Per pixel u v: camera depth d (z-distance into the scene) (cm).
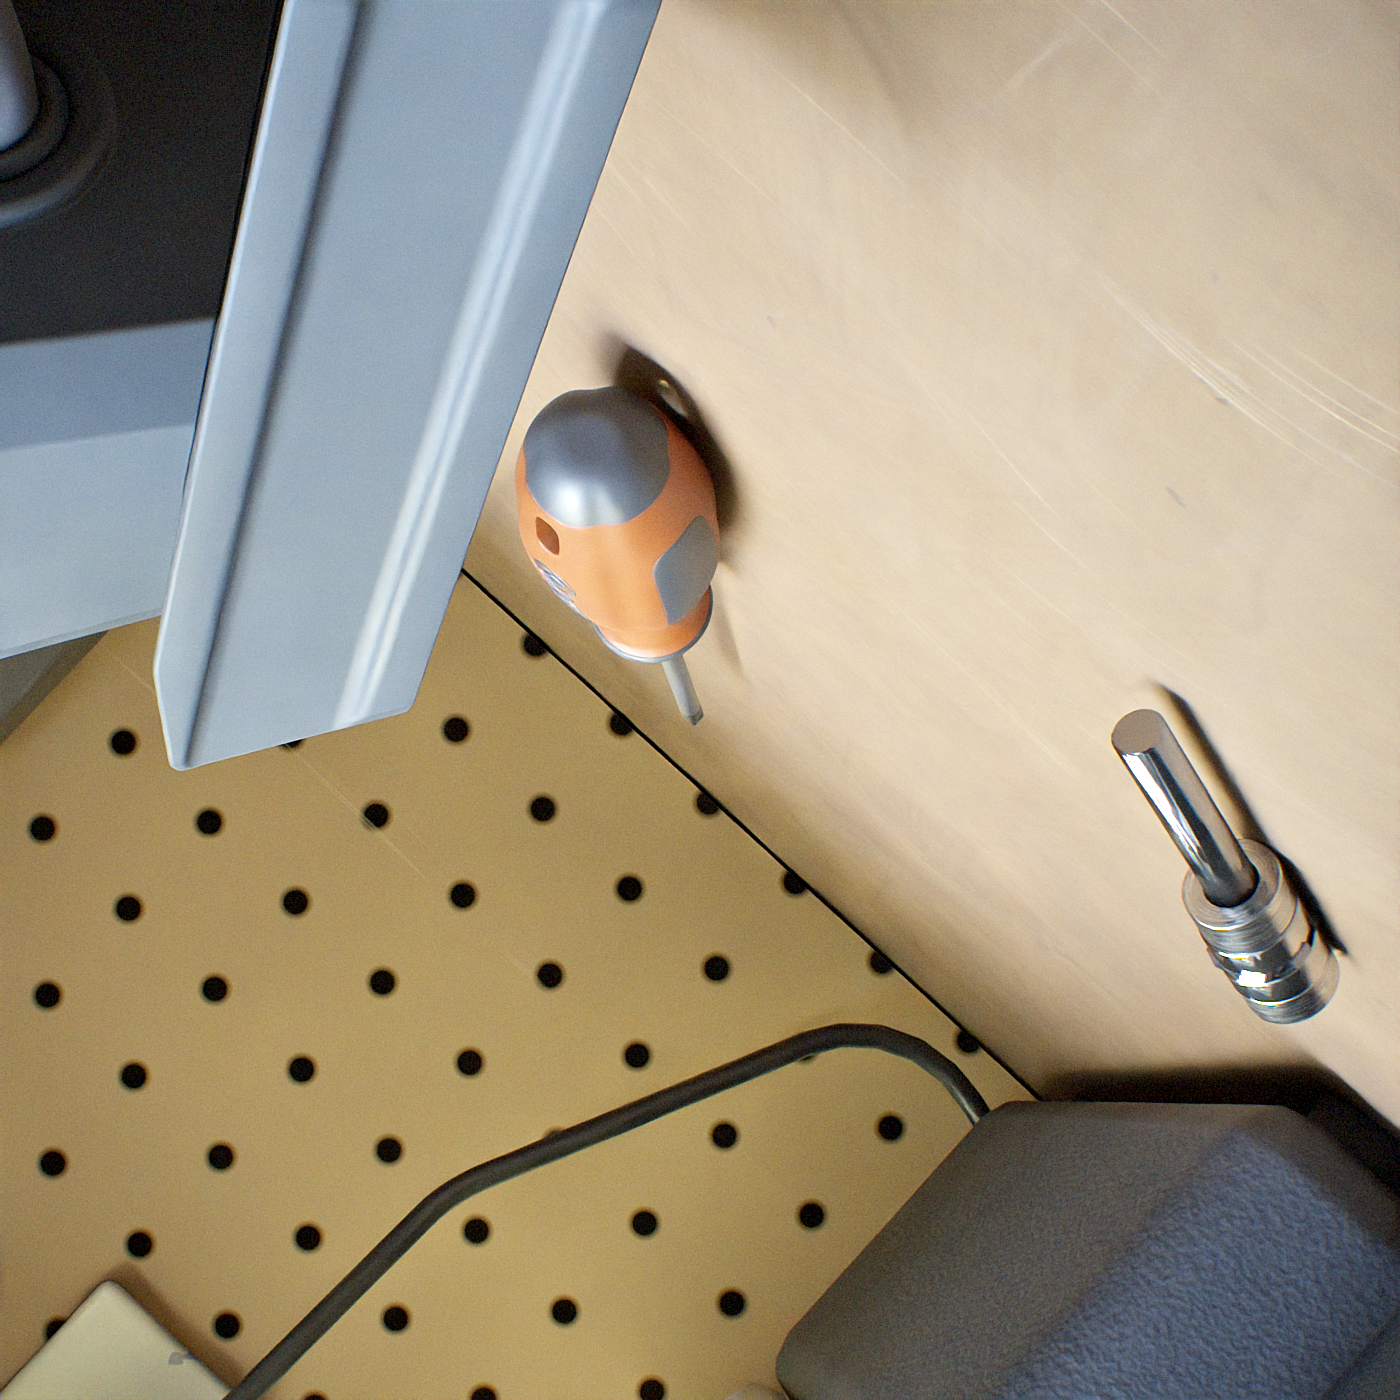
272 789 67.8
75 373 20.6
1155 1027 51.1
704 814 68.1
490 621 68.3
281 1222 66.8
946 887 55.3
